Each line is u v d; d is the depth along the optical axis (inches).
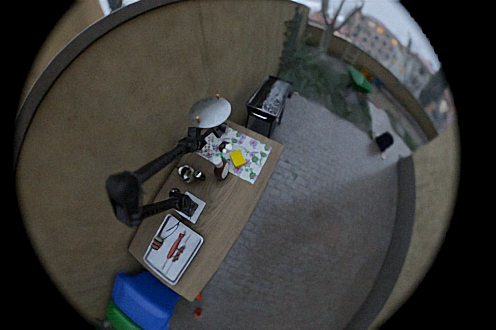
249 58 42.22
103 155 14.08
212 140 36.92
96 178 13.61
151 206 14.77
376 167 62.68
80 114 8.34
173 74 20.10
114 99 12.50
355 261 40.22
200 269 23.40
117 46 8.37
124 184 9.25
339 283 36.07
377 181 58.56
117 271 20.07
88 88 7.98
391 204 49.91
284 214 56.60
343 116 79.74
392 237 38.63
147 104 18.62
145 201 28.19
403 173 51.70
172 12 10.98
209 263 24.16
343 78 104.19
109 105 12.16
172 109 24.87
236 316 33.68
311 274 42.21
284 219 55.63
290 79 95.09
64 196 7.57
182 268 23.13
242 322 31.40
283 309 34.15
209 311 35.04
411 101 74.56
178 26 13.93
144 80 15.57
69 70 4.24
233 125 38.84
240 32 28.27
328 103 84.98
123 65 10.96
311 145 70.69
